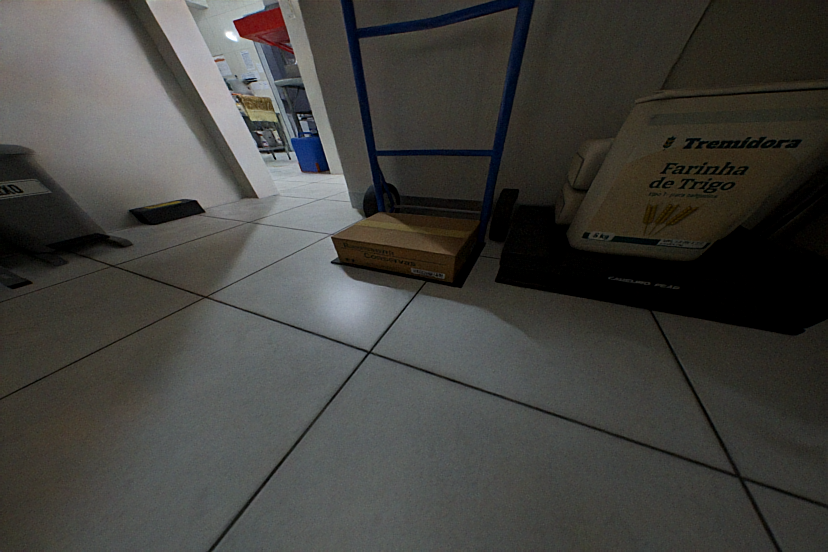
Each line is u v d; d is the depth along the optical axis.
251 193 1.396
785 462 0.253
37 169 0.672
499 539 0.213
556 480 0.247
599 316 0.454
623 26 0.485
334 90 0.781
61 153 0.836
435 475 0.254
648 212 0.381
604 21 0.490
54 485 0.257
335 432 0.293
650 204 0.372
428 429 0.293
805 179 0.566
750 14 0.448
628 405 0.310
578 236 0.456
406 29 0.466
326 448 0.279
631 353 0.379
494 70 0.603
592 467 0.255
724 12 0.456
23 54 0.729
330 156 2.027
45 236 0.722
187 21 0.944
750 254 0.442
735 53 0.482
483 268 0.623
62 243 0.719
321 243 0.800
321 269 0.647
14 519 0.234
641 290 0.442
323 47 0.707
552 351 0.388
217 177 1.269
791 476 0.243
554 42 0.534
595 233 0.433
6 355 0.418
